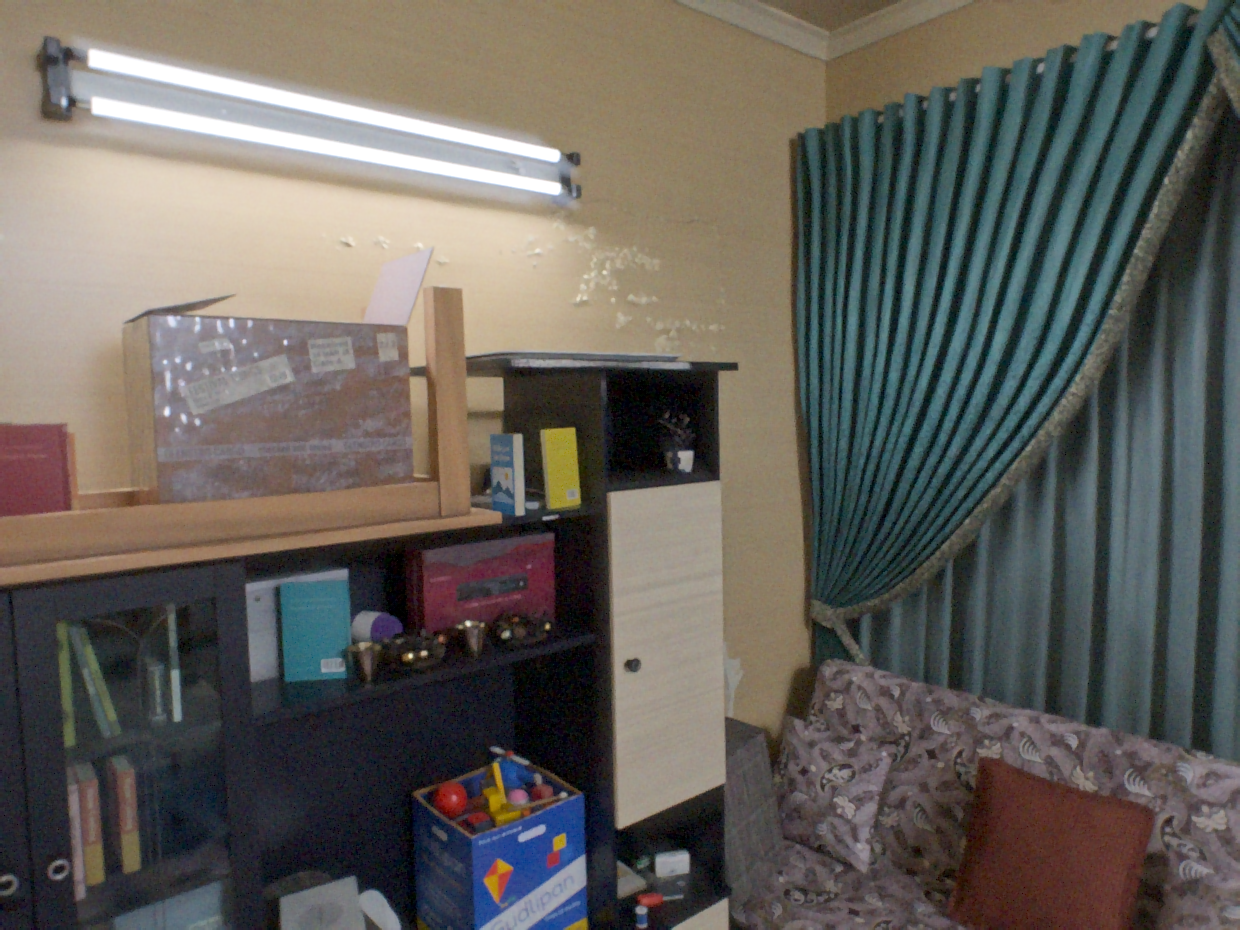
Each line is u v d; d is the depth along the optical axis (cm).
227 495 149.7
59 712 132.2
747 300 294.8
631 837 257.9
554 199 238.5
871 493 296.5
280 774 195.2
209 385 147.0
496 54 226.5
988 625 275.2
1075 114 228.2
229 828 149.3
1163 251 226.6
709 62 278.1
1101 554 247.8
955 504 266.0
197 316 145.7
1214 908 191.5
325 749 201.8
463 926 195.1
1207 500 227.0
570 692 213.9
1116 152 222.8
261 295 190.2
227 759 148.6
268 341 153.1
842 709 289.8
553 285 241.5
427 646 179.7
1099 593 249.0
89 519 129.8
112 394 172.2
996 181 247.7
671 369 204.6
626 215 257.9
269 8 188.8
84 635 141.1
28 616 129.1
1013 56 263.2
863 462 290.1
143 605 139.1
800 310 305.2
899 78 294.0
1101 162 229.9
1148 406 232.7
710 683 221.5
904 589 285.9
